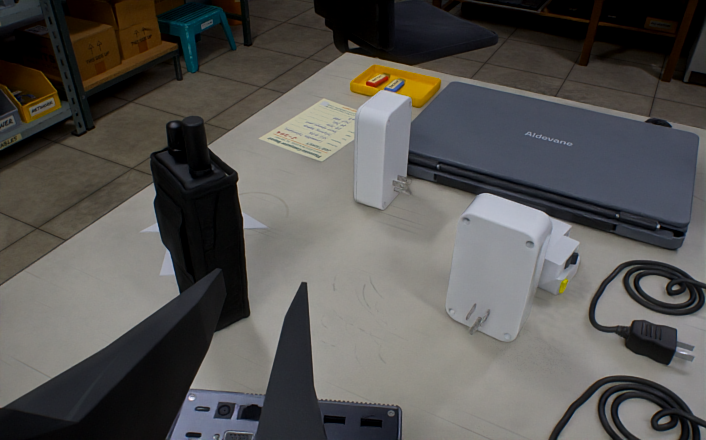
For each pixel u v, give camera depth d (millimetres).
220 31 3282
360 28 1847
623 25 3062
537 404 466
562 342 519
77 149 2228
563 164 700
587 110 817
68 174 2089
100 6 2383
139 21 2499
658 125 786
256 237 627
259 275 579
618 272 589
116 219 646
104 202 1959
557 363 500
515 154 716
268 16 3504
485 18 3565
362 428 343
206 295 154
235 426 342
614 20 3076
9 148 2223
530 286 475
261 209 667
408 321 535
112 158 2182
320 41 3193
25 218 1880
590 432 447
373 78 934
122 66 2436
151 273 578
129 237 622
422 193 700
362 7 1791
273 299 553
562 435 445
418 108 881
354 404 356
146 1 2494
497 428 448
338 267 591
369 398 467
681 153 727
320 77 963
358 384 478
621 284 581
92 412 119
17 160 2156
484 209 470
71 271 578
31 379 475
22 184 2033
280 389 125
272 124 830
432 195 697
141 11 2489
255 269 586
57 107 2223
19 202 1948
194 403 354
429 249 617
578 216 648
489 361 500
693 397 475
